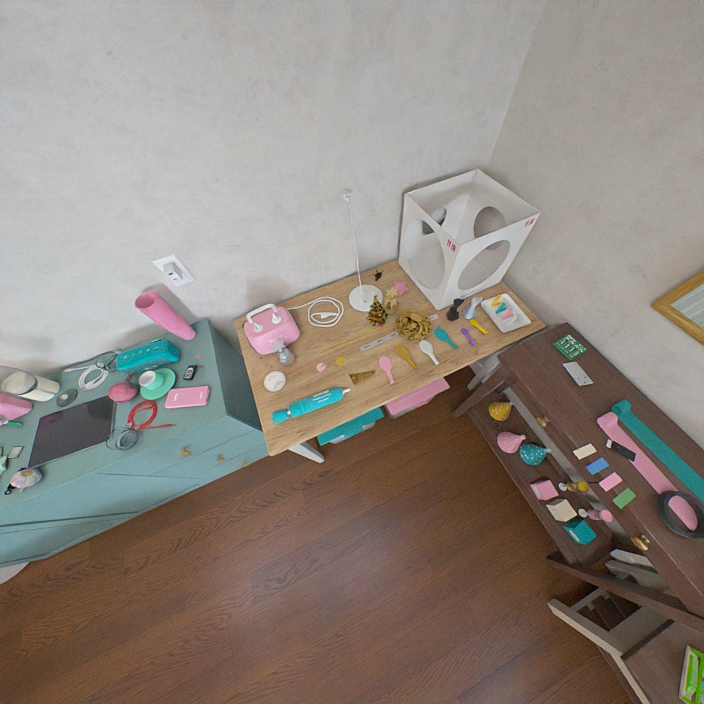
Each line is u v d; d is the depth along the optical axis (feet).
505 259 3.274
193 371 3.029
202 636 3.912
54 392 3.005
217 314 3.551
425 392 4.547
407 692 3.538
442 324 3.445
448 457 4.936
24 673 3.818
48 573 4.384
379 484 4.775
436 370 3.130
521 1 2.210
